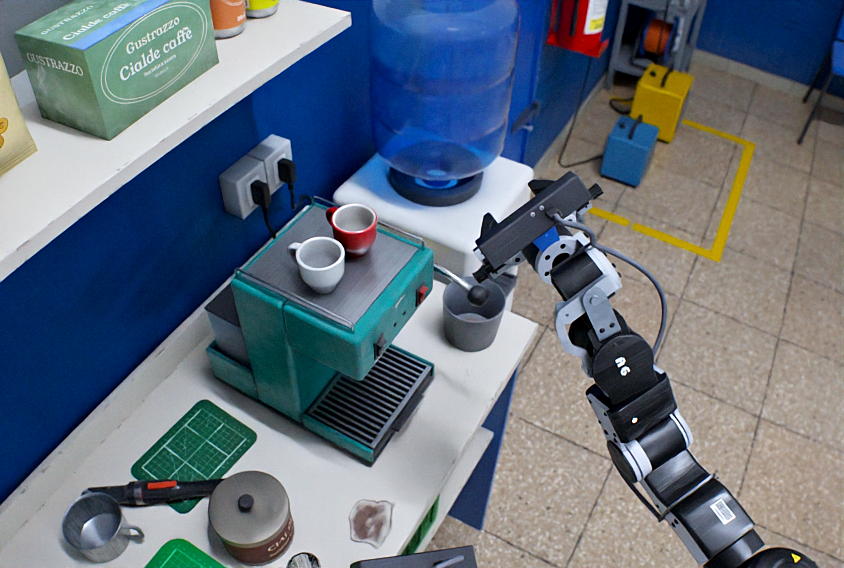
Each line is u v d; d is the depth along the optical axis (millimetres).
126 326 1086
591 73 3329
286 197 1372
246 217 1277
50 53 659
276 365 1008
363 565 605
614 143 2929
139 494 979
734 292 2591
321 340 894
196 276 1207
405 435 1107
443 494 1442
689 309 2526
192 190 1112
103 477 1032
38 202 634
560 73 2822
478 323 1160
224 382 1155
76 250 932
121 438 1085
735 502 679
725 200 2997
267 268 939
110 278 1015
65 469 1013
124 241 1014
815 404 2215
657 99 3156
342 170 1531
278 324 927
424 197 1368
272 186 1235
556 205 689
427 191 1366
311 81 1293
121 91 696
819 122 3527
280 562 950
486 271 796
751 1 3542
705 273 2663
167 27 723
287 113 1266
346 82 1404
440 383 1180
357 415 1077
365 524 995
